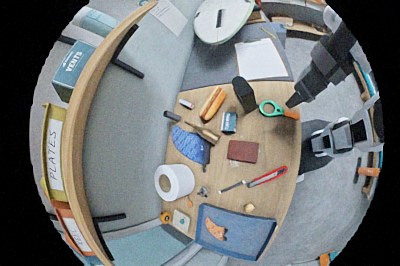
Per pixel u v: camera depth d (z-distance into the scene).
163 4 0.299
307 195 0.660
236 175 0.360
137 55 0.335
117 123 0.326
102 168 0.267
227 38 0.307
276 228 0.235
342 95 0.503
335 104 0.588
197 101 0.508
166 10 0.345
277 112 0.314
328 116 0.653
